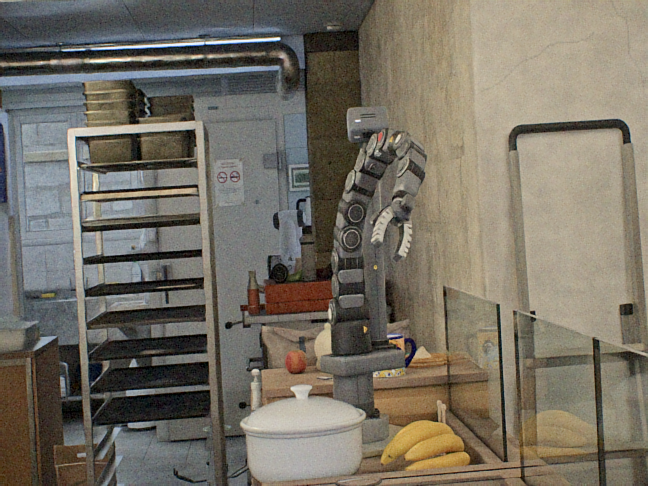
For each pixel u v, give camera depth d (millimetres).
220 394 4761
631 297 3691
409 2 4930
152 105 4452
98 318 4401
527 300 3566
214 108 8839
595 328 3684
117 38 6778
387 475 2455
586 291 3680
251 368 6029
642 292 3593
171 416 4231
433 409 3213
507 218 3656
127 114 4166
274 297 5935
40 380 6231
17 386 6108
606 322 3687
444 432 2629
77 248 4120
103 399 10595
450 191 4157
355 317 2940
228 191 8780
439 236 4484
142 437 9087
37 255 10528
